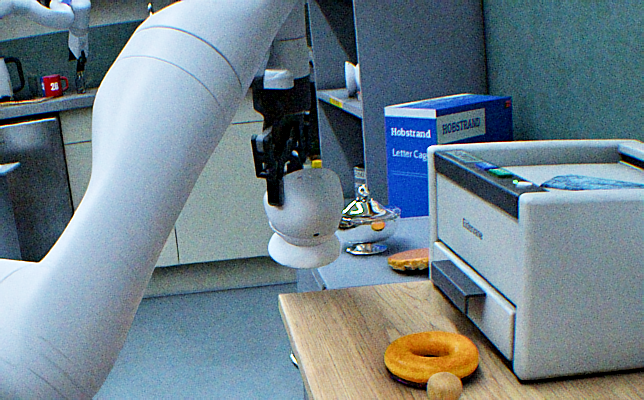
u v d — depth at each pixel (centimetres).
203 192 336.0
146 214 49.0
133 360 297.5
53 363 45.0
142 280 50.1
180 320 330.2
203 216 340.4
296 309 109.9
